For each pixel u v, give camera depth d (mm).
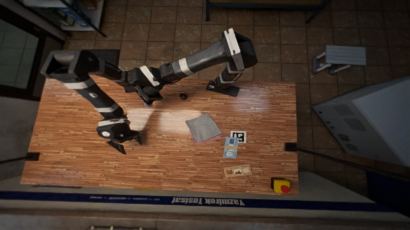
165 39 1670
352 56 1343
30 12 1345
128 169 704
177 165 705
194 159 709
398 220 618
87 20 1422
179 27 1693
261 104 750
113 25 1701
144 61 1630
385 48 1640
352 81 1583
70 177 699
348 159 1458
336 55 1345
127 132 591
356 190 1414
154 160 710
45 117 745
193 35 1676
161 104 752
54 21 1552
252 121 736
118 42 1667
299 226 544
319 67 1609
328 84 1579
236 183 692
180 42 1664
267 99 753
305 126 1511
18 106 1292
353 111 1136
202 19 1707
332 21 1695
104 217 554
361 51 1350
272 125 733
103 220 550
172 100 755
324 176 1435
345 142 1390
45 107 753
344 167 1447
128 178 697
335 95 1560
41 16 1376
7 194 737
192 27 1692
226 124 735
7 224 550
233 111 745
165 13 1722
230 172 698
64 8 1320
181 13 1721
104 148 719
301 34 1672
